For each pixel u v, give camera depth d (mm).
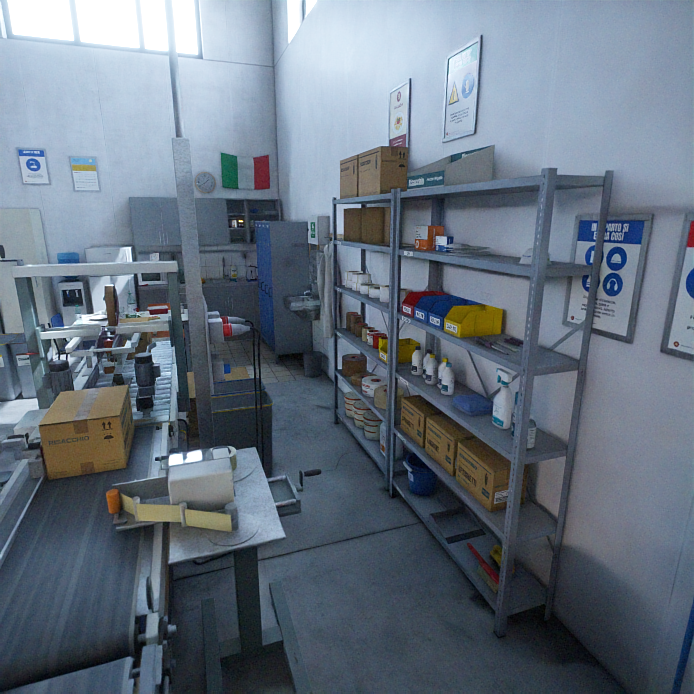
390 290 2880
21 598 1335
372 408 3367
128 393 2299
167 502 1702
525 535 2000
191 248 2330
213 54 6596
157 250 6986
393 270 2838
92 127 6335
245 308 7064
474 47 2414
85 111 6265
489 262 1932
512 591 2190
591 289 1772
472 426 2165
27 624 1250
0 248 2518
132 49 6421
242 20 6611
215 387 3585
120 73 6289
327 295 4869
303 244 5814
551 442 2011
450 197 2616
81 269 2634
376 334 3501
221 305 6933
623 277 1713
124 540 1576
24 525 1653
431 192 2322
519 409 1828
